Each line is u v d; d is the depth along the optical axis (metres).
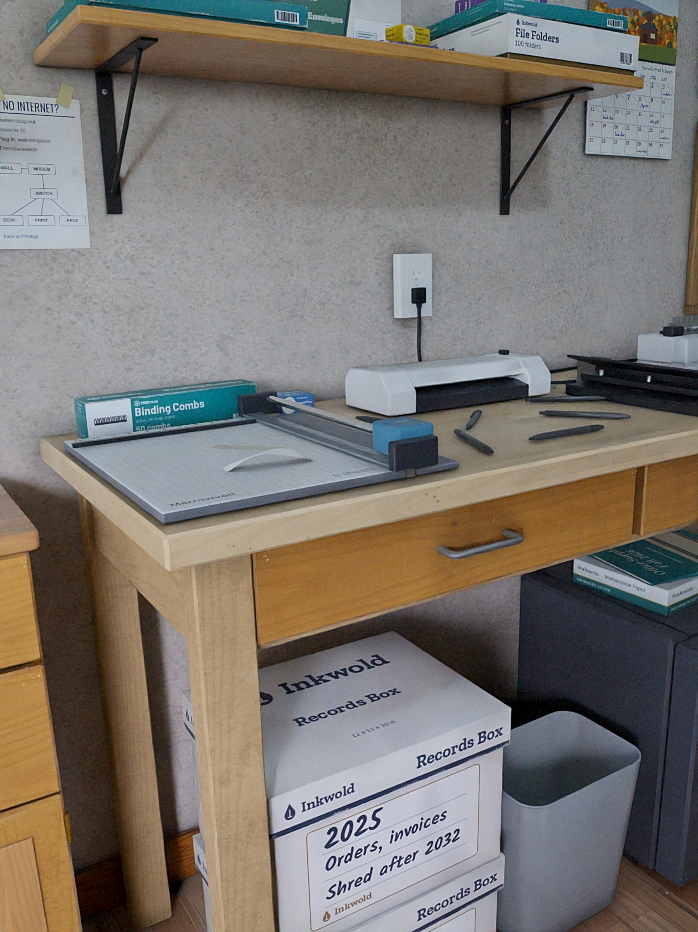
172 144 1.319
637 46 1.463
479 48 1.372
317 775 1.062
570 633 1.652
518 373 1.508
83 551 1.379
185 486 0.932
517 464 1.052
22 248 1.232
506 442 1.173
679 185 1.959
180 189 1.341
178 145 1.325
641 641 1.498
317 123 1.443
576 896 1.435
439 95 1.514
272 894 1.030
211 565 0.889
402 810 1.146
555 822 1.338
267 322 1.471
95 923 1.497
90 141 1.253
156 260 1.344
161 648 1.491
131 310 1.340
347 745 1.126
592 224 1.835
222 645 0.916
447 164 1.602
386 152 1.526
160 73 1.270
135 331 1.350
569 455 1.093
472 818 1.224
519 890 1.380
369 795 1.101
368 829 1.120
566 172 1.765
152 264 1.342
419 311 1.592
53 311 1.276
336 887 1.113
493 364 1.487
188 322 1.394
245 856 0.992
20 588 1.003
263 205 1.422
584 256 1.842
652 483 1.257
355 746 1.123
